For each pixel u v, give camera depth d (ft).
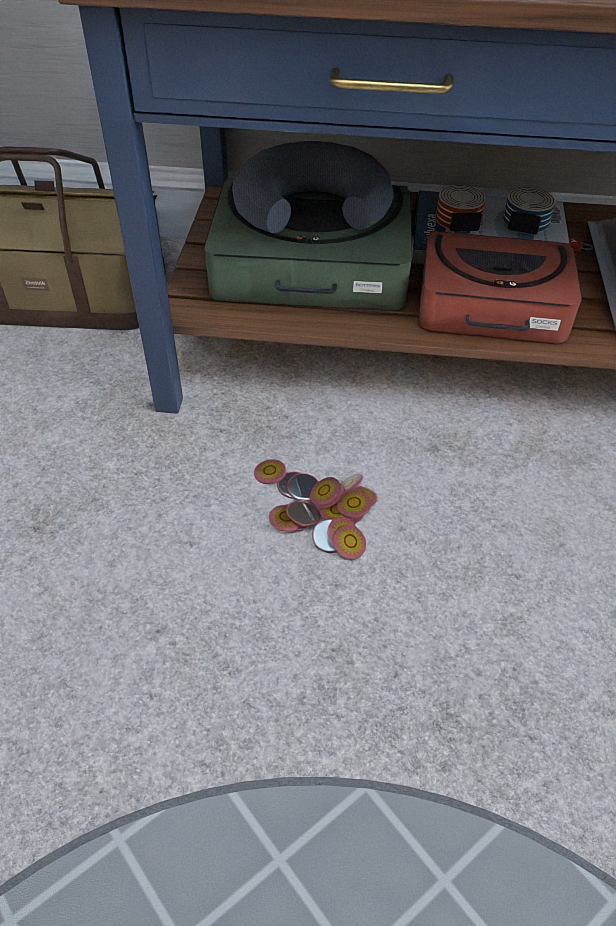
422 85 2.981
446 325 4.284
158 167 5.622
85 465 4.367
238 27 3.010
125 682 3.477
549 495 4.261
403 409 4.714
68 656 3.561
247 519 4.119
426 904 2.872
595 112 3.095
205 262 4.784
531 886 2.918
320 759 3.253
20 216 4.850
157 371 4.411
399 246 4.339
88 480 4.291
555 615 3.743
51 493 4.224
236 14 2.976
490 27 2.911
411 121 3.207
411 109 3.167
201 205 5.252
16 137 5.584
